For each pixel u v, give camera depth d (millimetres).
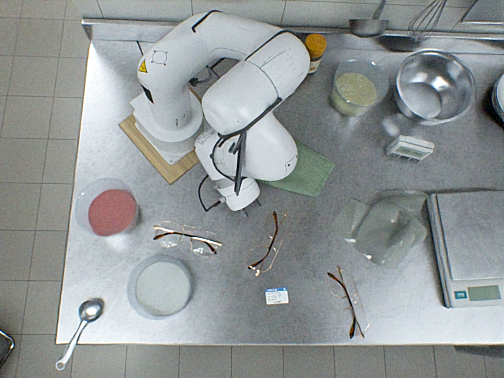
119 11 937
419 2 905
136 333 836
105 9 930
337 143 969
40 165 1802
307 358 1651
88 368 1599
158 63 674
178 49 683
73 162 1814
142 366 1611
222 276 875
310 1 903
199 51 697
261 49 569
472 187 958
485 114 1010
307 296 873
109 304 848
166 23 961
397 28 989
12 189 1768
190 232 880
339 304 873
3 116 1853
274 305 865
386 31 987
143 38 1000
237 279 875
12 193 1763
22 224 1731
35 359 1598
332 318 864
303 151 958
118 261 872
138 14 946
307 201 928
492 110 1014
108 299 851
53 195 1770
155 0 902
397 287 888
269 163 576
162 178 925
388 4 911
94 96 968
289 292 874
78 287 854
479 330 873
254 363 1636
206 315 853
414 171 961
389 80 1021
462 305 855
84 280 858
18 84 1897
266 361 1640
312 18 956
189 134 866
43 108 1873
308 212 922
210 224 903
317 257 896
